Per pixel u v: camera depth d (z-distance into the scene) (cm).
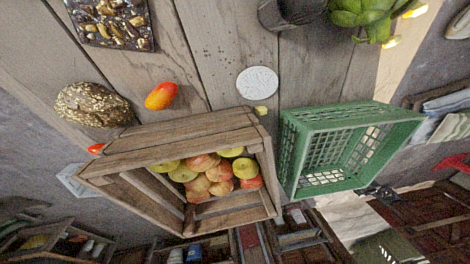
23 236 168.1
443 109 131.6
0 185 130.1
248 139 22.5
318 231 221.6
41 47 23.6
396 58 35.3
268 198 45.8
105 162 22.9
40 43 23.3
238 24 26.0
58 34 23.0
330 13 24.3
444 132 139.0
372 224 465.7
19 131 103.6
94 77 27.4
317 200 270.0
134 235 235.4
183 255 251.6
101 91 28.0
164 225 35.3
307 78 34.7
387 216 274.6
